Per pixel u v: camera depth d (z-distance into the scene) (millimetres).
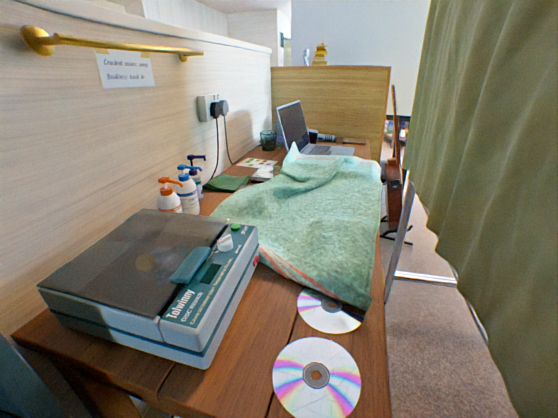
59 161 443
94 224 527
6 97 364
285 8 5330
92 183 514
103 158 533
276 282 491
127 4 3491
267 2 4842
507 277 312
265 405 294
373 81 1402
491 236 346
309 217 699
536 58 307
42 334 383
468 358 1023
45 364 454
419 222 2035
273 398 302
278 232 637
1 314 387
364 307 408
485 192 387
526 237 287
